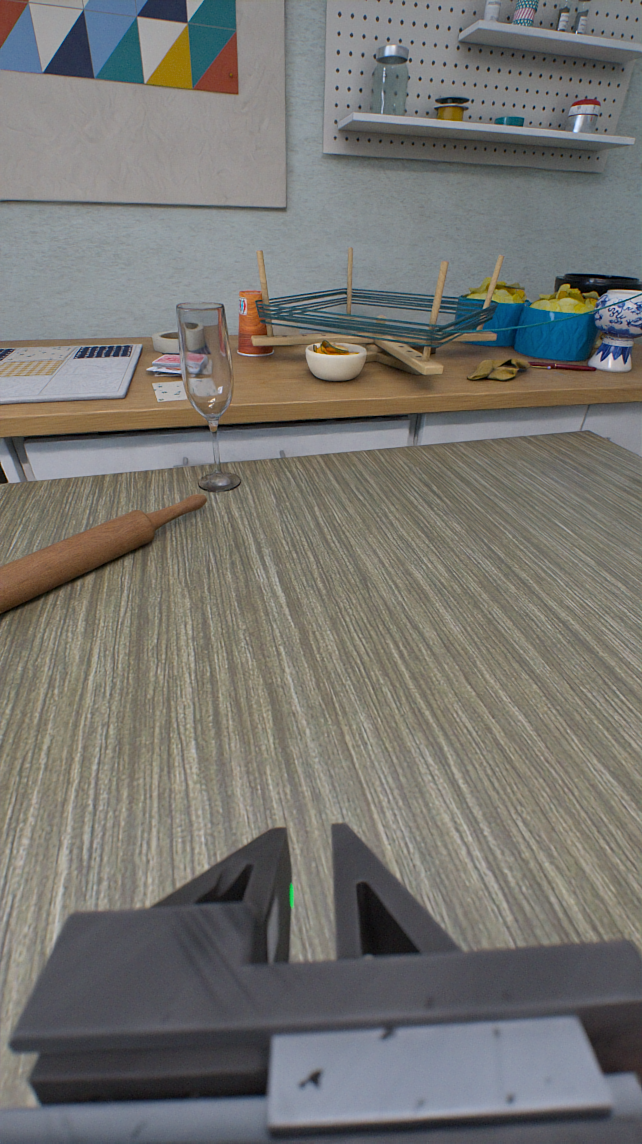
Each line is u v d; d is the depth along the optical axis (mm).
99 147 897
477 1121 51
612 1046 60
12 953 217
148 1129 55
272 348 982
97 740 309
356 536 521
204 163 947
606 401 848
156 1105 57
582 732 322
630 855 258
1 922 226
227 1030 59
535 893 242
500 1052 56
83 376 777
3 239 955
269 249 1074
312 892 241
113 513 549
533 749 311
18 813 269
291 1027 58
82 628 393
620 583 462
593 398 838
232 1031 59
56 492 588
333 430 793
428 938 88
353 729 321
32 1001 63
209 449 762
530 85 988
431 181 1068
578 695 348
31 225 953
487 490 621
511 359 863
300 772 294
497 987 60
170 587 440
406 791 286
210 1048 64
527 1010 58
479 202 1115
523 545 514
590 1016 58
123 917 73
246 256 1072
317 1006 60
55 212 949
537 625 410
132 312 1085
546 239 1199
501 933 228
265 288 843
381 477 645
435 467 676
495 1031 58
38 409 660
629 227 1193
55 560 418
